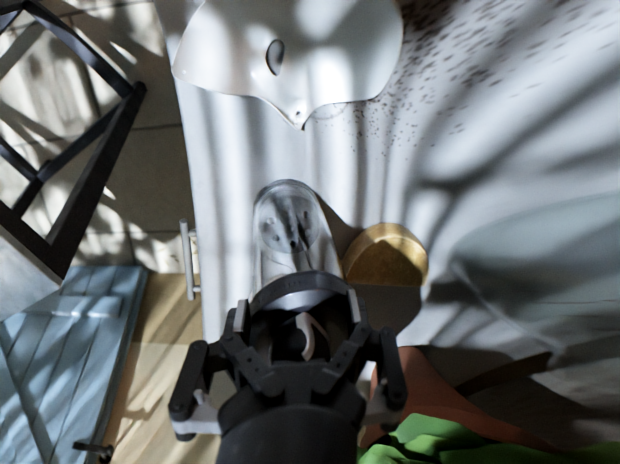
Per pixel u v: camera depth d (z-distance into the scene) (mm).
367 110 235
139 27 963
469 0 183
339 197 316
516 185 231
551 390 332
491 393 368
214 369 230
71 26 1029
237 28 246
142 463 1052
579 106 204
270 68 265
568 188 229
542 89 201
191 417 196
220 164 353
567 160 220
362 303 192
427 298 319
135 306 1463
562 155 218
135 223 1470
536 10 184
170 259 1529
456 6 185
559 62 194
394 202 277
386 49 181
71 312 1478
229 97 303
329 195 320
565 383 326
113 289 1526
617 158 217
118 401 1230
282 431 128
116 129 831
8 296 592
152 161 1267
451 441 258
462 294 299
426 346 362
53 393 1261
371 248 304
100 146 787
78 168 1389
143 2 899
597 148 215
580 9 184
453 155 227
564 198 233
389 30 174
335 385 150
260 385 174
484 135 216
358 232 328
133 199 1400
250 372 187
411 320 350
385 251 295
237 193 367
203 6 236
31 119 1310
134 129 1212
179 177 1271
